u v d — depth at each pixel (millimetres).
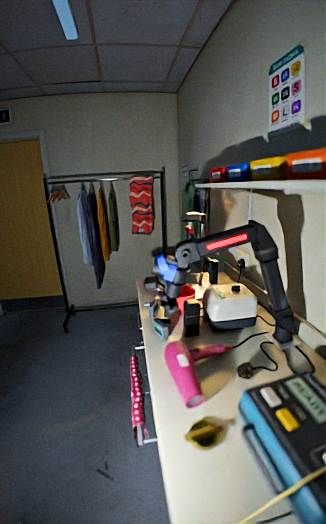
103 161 2276
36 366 1817
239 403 500
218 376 639
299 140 715
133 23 1093
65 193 2100
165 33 1206
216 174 1030
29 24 958
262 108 887
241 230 634
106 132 2193
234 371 653
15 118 1994
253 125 972
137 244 2614
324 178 456
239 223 1212
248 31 865
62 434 1255
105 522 819
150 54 1448
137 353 1976
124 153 2287
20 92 1825
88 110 2098
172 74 1774
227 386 602
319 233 682
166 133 2293
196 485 373
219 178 1007
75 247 2501
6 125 1997
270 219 936
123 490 967
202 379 632
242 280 1190
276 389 480
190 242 659
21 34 1029
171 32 1198
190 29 1167
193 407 542
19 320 2514
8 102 1932
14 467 1028
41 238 2475
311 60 588
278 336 749
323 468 305
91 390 1592
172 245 2691
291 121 733
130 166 2338
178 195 2520
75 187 2307
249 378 614
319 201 668
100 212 1923
